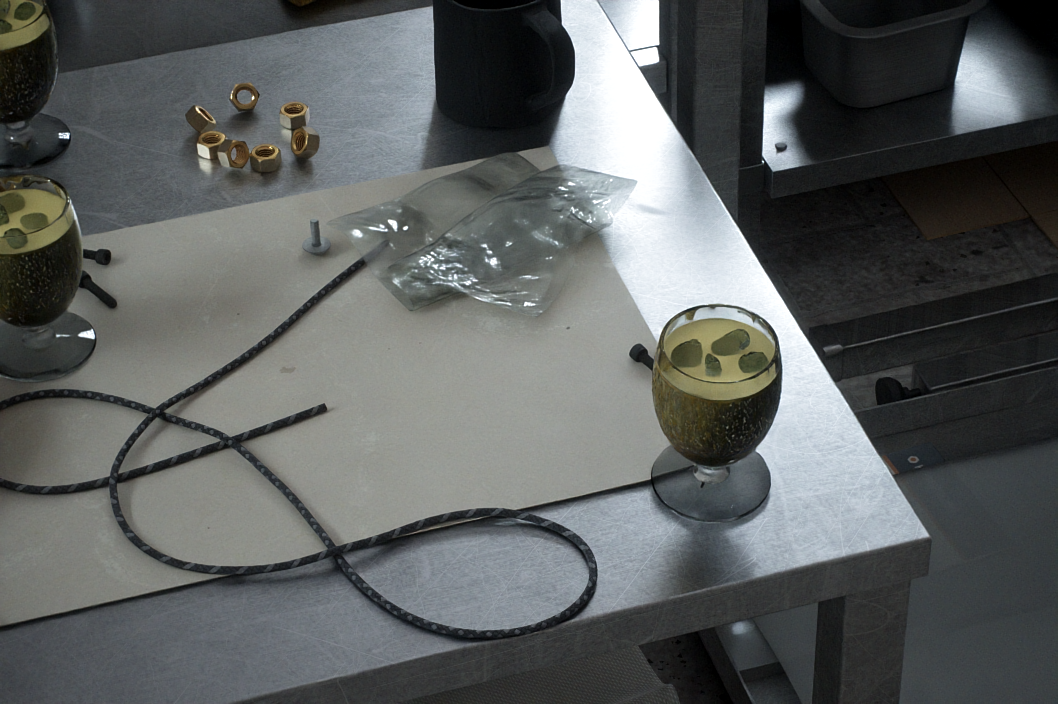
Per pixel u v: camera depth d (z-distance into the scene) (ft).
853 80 8.288
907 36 8.212
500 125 5.644
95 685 4.397
